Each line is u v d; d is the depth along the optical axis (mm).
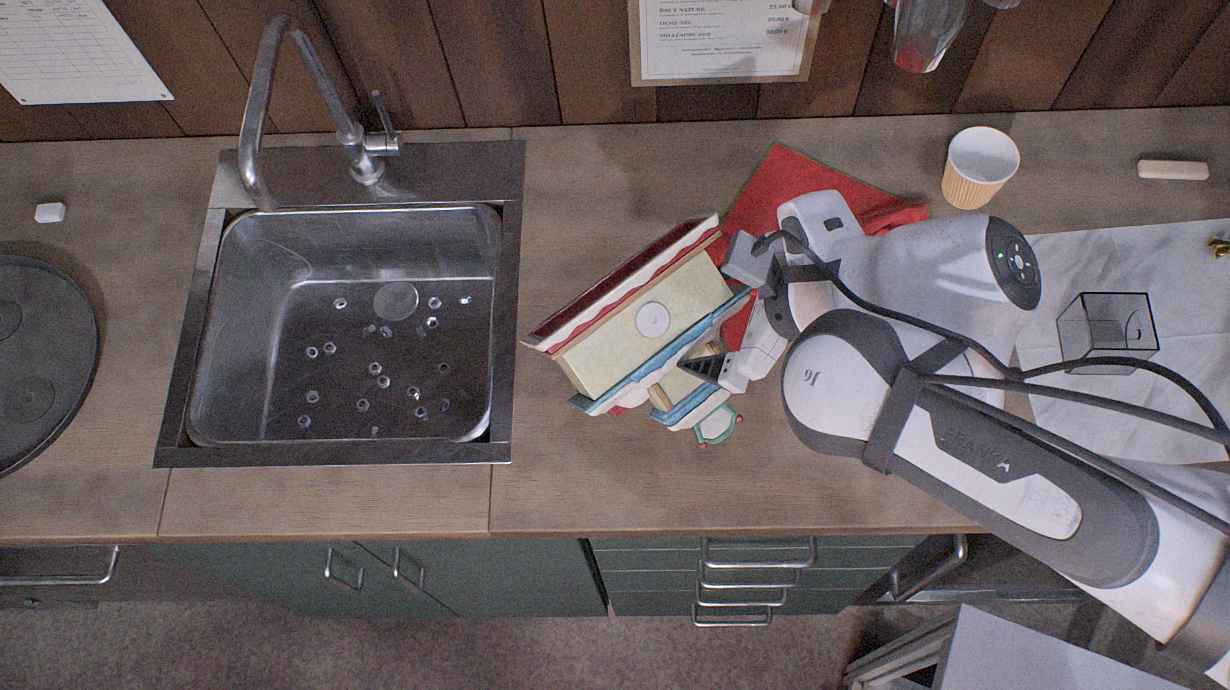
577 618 1937
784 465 1102
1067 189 1243
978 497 533
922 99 1281
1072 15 1139
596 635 1921
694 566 1367
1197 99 1284
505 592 1570
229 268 1273
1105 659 1102
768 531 1084
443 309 1419
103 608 1990
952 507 546
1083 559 493
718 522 1078
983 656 1110
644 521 1082
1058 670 1100
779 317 772
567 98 1279
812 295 725
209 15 1134
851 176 1264
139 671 1932
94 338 1190
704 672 1881
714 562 1171
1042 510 507
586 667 1895
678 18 1130
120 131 1342
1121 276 1184
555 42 1180
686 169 1284
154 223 1286
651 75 1223
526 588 1535
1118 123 1283
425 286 1437
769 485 1093
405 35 1168
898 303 667
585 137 1314
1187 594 477
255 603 1979
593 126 1321
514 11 1130
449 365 1374
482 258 1389
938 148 1279
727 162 1286
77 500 1124
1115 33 1166
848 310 618
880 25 1154
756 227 1228
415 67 1222
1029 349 1149
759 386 1145
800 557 1309
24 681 1934
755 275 745
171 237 1276
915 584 1380
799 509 1080
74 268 1262
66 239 1282
